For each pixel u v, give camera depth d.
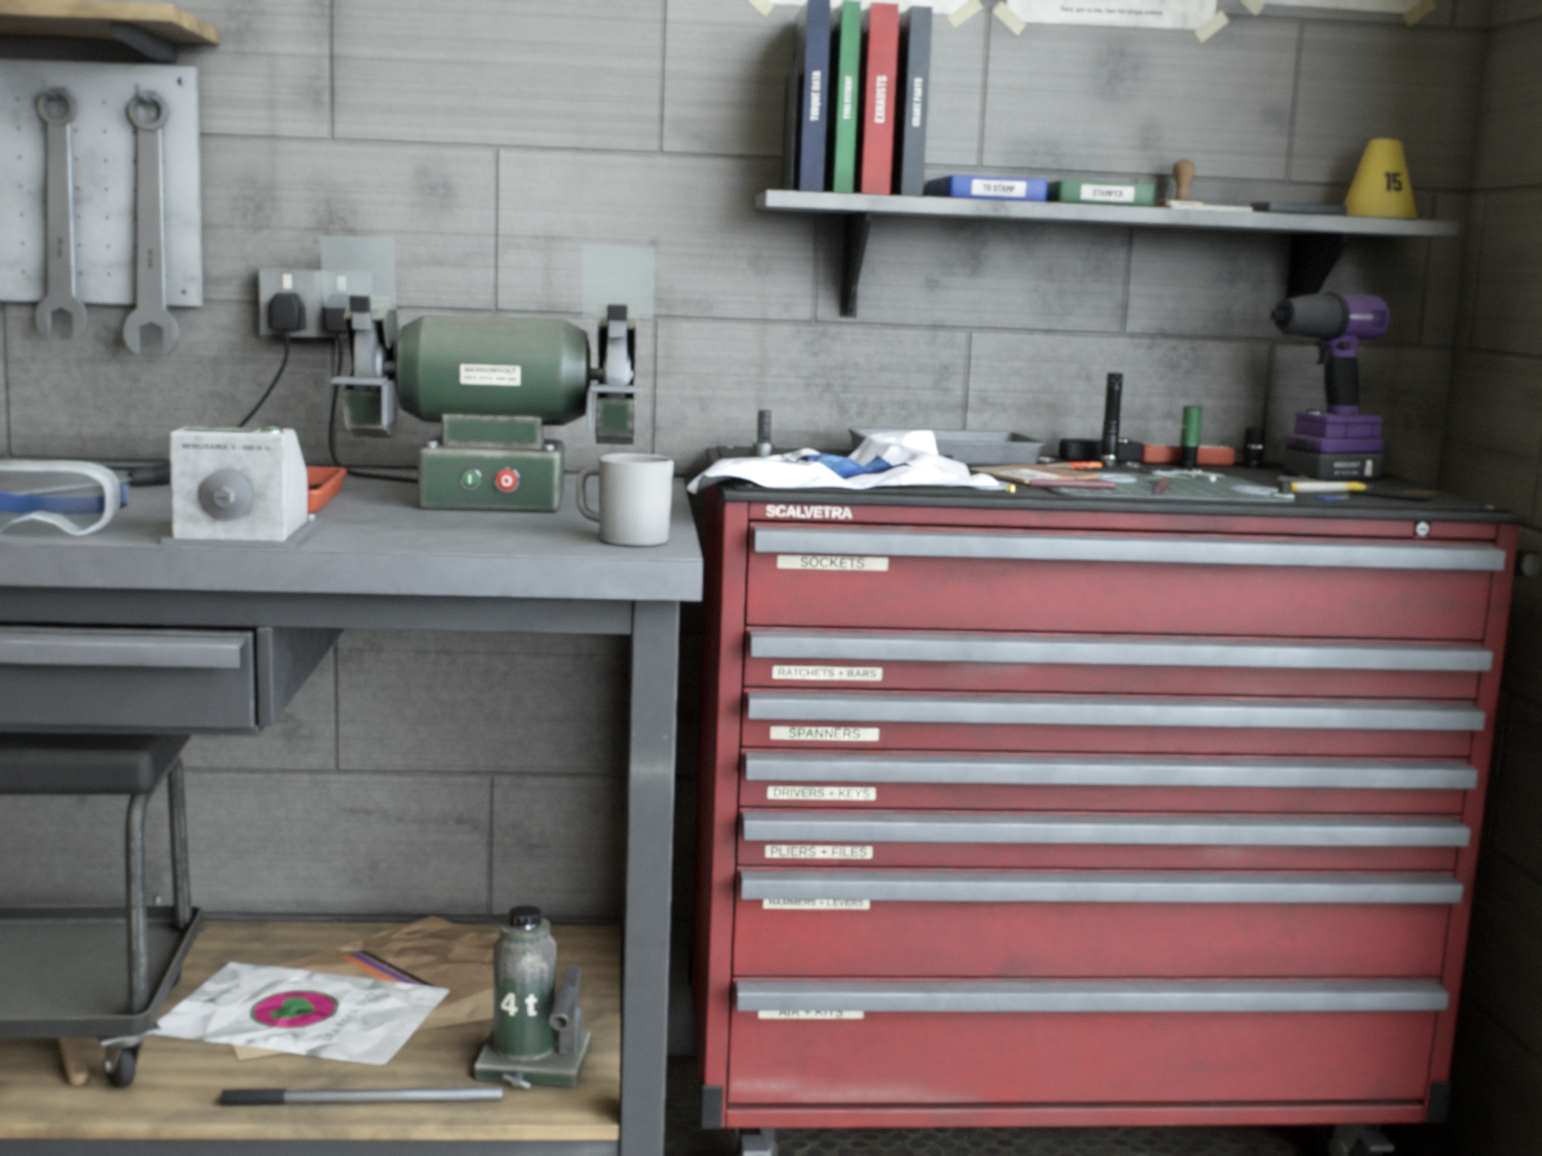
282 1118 1.916
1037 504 1.982
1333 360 2.246
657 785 1.854
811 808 2.046
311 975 2.284
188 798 2.455
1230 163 2.391
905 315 2.398
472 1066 2.058
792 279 2.376
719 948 2.070
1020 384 2.430
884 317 2.397
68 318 2.311
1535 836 2.211
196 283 2.296
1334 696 2.078
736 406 2.405
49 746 1.909
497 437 2.050
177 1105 1.934
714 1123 2.111
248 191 2.297
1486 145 2.378
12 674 1.758
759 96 2.324
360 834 2.485
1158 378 2.444
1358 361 2.462
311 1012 2.176
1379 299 2.251
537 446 2.056
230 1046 2.082
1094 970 2.112
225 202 2.297
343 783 2.468
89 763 1.894
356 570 1.751
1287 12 2.356
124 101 2.243
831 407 2.416
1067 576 2.010
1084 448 2.350
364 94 2.284
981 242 2.386
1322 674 2.059
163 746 1.964
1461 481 2.433
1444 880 2.105
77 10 2.002
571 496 2.188
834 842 2.053
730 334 2.385
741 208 2.352
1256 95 2.376
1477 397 2.391
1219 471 2.316
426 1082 2.014
